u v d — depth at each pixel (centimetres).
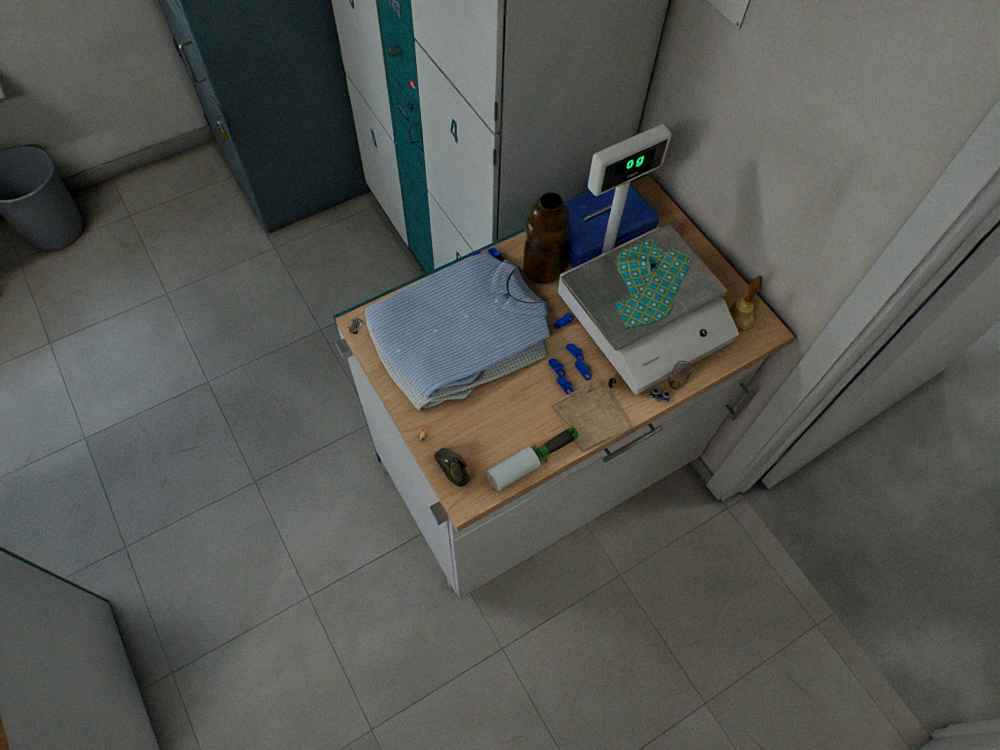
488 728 222.7
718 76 165.9
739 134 168.4
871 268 150.7
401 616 237.3
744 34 153.8
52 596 198.9
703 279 175.7
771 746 222.2
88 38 271.5
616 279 175.1
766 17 146.9
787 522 254.9
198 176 321.6
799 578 246.0
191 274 297.4
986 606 243.1
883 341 170.6
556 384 173.5
